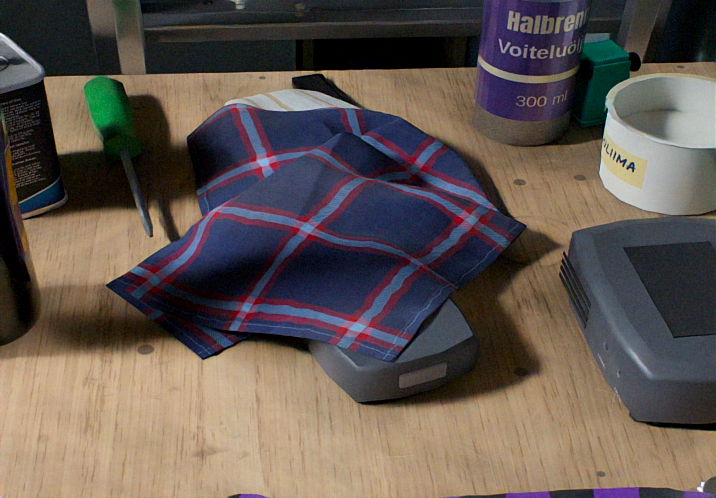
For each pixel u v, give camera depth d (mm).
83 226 771
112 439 627
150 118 875
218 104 892
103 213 782
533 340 693
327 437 630
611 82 858
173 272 727
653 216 790
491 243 737
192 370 668
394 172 792
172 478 607
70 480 604
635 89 812
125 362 673
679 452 626
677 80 816
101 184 808
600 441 631
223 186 787
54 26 1929
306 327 654
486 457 621
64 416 639
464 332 652
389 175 784
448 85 919
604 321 650
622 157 778
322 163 759
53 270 735
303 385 661
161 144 848
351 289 675
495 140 858
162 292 715
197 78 921
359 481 607
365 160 777
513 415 645
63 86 908
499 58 811
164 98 897
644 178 776
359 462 617
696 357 620
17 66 734
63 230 767
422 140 815
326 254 702
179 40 940
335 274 687
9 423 634
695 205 783
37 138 745
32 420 636
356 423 639
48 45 1953
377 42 2584
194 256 736
